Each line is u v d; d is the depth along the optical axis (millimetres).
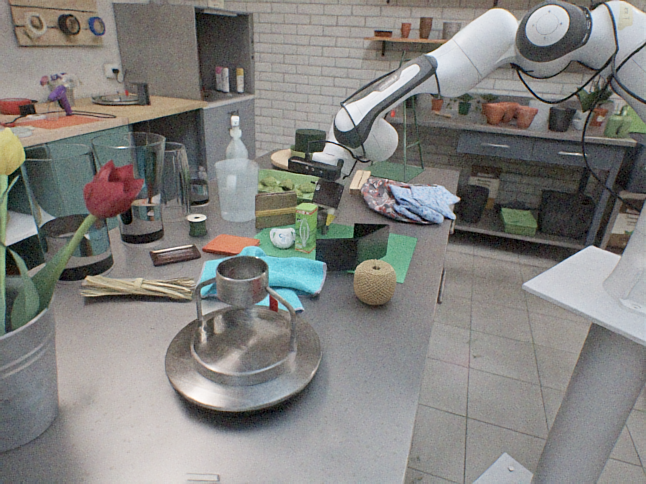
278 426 551
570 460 1026
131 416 554
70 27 2641
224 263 597
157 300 795
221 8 3051
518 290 2592
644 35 729
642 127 2867
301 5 3354
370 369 654
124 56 3066
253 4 3469
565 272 958
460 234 3317
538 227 3000
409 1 3100
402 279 900
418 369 659
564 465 1041
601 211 2668
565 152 2571
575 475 1032
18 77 2424
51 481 471
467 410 1723
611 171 2565
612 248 2968
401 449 528
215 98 3315
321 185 1066
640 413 1750
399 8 3139
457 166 3446
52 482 470
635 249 832
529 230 2872
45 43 2507
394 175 1592
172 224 1109
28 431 505
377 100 898
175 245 1001
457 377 1890
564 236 2901
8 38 2336
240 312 698
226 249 963
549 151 2632
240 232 1083
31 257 2229
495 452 1550
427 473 1464
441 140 3407
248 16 3425
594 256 1040
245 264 615
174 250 962
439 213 1194
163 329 718
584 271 967
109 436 526
